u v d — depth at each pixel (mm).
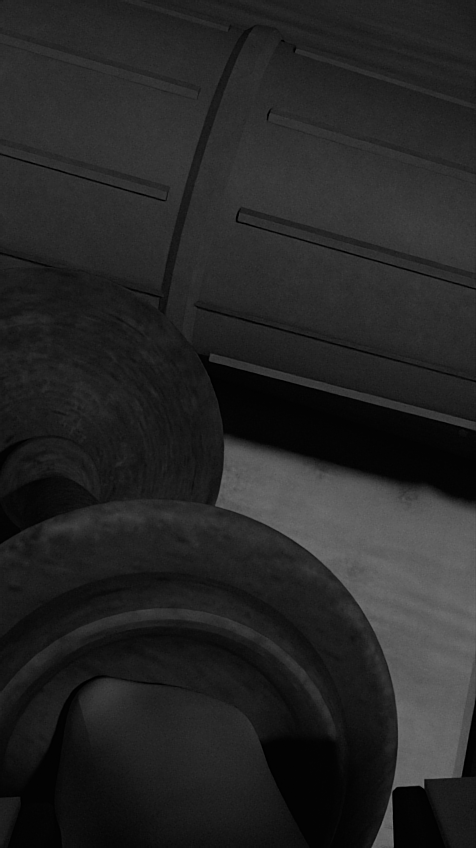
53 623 117
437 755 431
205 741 107
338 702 124
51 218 332
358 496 486
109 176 326
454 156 328
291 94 331
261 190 325
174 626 117
